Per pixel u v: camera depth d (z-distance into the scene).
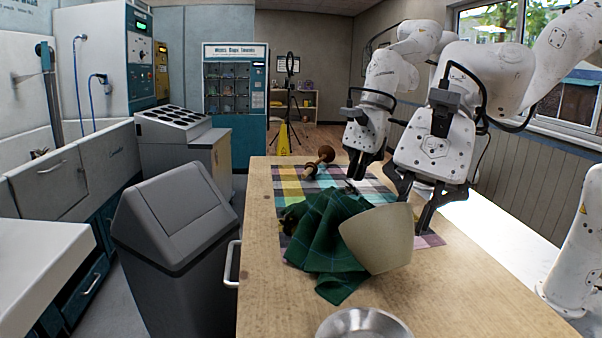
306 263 0.370
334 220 0.457
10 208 0.680
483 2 2.224
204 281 0.825
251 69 2.753
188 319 0.770
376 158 0.584
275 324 0.279
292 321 0.284
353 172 0.631
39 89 1.453
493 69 0.315
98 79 1.734
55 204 0.938
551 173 1.573
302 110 6.332
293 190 0.641
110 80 1.757
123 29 1.655
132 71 1.873
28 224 0.129
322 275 0.349
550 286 0.410
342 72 6.190
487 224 0.733
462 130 0.318
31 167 0.798
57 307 0.896
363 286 0.344
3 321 0.067
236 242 0.584
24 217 0.746
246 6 2.775
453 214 0.799
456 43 0.363
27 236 0.118
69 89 1.705
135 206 0.691
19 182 0.732
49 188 0.904
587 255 0.342
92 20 1.579
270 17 5.528
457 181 0.297
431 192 0.967
